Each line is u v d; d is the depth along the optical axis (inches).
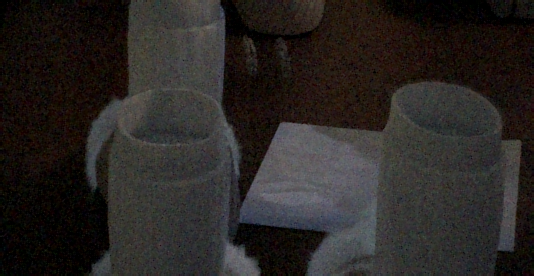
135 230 18.29
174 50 23.30
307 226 25.86
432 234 18.87
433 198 18.76
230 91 31.61
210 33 23.45
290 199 26.83
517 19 36.70
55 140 28.92
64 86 31.53
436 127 20.49
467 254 18.93
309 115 30.55
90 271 24.15
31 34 34.43
